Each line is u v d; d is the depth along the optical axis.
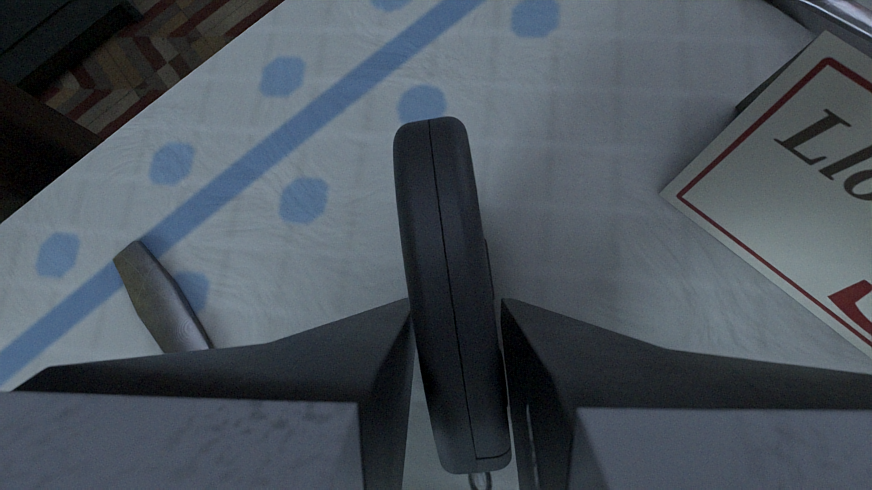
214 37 1.059
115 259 0.125
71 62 1.081
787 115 0.083
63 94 1.076
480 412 0.075
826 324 0.103
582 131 0.119
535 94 0.123
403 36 0.132
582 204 0.115
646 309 0.108
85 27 1.005
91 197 0.132
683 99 0.118
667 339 0.106
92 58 1.089
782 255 0.100
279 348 0.059
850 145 0.078
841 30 0.117
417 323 0.073
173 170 0.131
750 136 0.089
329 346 0.060
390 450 0.059
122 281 0.125
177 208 0.128
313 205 0.124
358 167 0.124
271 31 0.137
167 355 0.055
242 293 0.121
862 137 0.076
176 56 1.060
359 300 0.117
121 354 0.121
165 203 0.129
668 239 0.111
